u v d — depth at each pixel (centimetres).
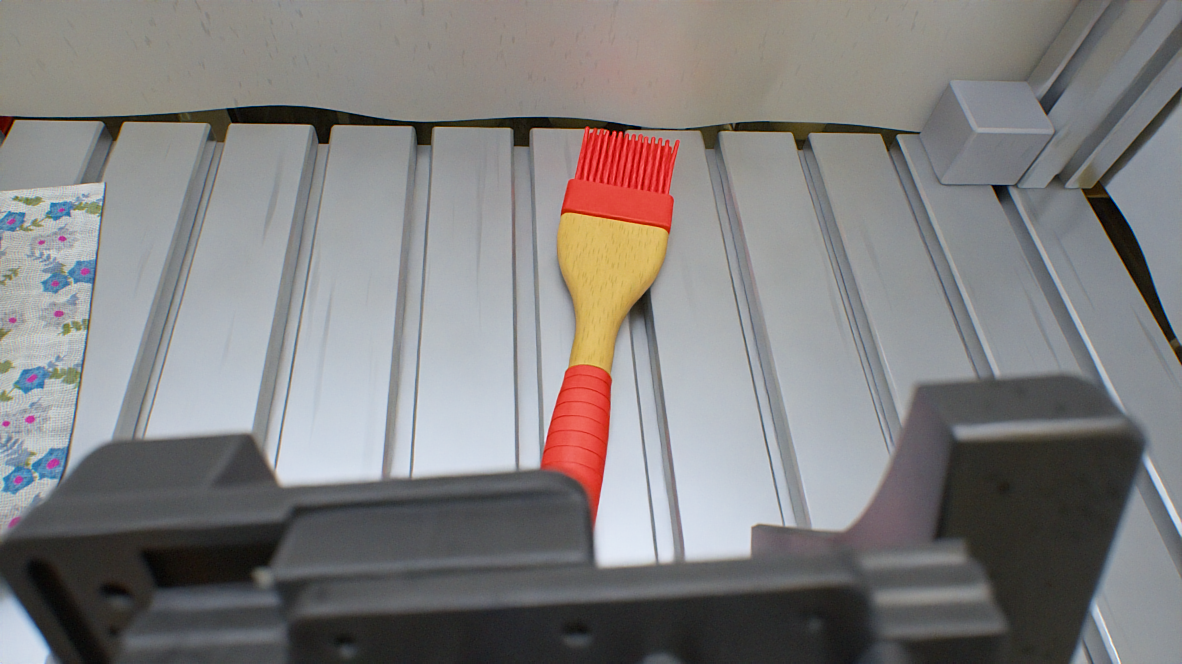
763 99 38.0
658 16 33.2
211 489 7.9
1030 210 37.2
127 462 8.6
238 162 34.7
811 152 38.7
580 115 38.1
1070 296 34.3
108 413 27.6
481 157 36.2
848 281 34.7
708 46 34.5
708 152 39.3
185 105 35.9
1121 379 32.0
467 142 36.6
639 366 31.9
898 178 39.4
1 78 33.5
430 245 33.0
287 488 7.8
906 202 36.8
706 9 32.9
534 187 35.4
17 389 27.7
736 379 30.5
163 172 34.1
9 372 28.0
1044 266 35.6
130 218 32.5
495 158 36.2
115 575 7.8
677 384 30.2
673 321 31.8
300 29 33.5
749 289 33.8
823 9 34.0
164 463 8.5
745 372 30.7
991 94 36.1
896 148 39.6
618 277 30.9
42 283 30.2
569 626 6.7
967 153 35.8
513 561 6.9
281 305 31.0
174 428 27.5
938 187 37.5
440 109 36.7
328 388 28.8
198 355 29.2
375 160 35.5
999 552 8.6
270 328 30.1
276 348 30.2
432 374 29.5
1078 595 8.9
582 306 30.1
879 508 10.1
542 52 34.9
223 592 7.6
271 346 29.8
